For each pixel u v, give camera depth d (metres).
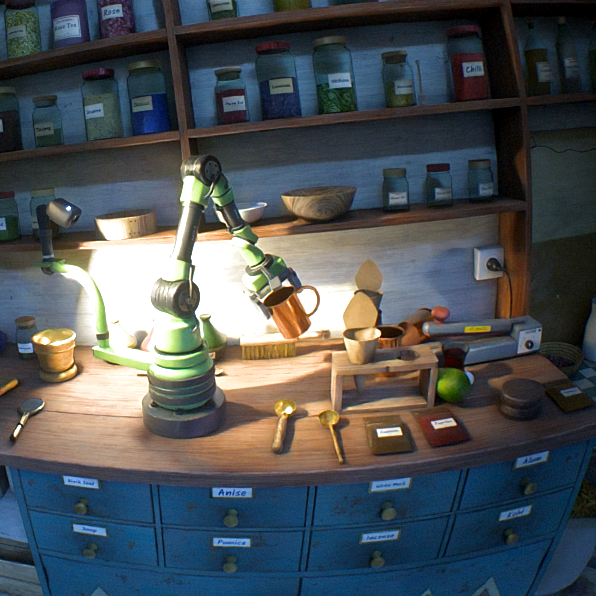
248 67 1.220
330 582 0.712
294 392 0.968
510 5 0.841
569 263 0.958
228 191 0.990
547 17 0.921
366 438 0.733
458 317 1.081
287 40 1.180
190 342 0.897
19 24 1.266
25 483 0.904
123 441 0.885
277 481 0.703
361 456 0.686
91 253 1.404
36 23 1.295
